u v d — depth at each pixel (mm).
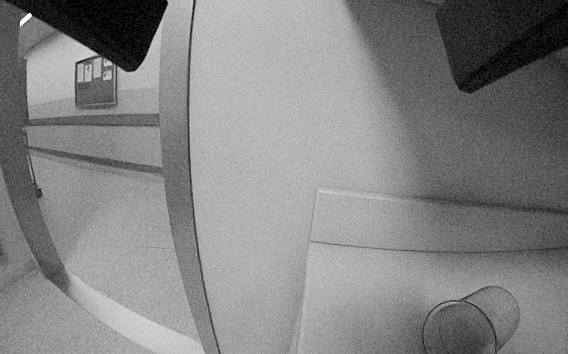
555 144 199
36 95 2761
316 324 177
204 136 317
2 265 606
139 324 817
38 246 809
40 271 846
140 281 1102
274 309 410
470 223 258
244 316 437
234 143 312
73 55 2316
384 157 279
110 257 1230
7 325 434
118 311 848
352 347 150
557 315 105
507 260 234
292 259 357
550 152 206
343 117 274
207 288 427
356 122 272
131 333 752
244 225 352
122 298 941
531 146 217
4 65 493
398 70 241
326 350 149
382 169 284
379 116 264
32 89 2749
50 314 639
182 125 311
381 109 261
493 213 245
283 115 287
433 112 247
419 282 225
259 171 318
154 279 1147
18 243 749
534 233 234
